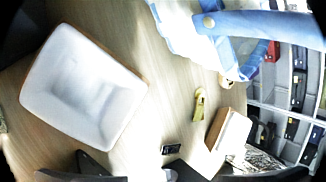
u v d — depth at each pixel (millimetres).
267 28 67
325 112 1049
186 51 172
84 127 142
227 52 112
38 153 141
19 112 121
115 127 153
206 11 98
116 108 161
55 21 128
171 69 229
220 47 114
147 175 247
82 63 141
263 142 1723
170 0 129
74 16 139
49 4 116
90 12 149
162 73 222
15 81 112
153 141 238
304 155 1159
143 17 187
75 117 140
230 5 221
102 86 157
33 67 92
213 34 107
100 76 155
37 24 68
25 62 117
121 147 210
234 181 88
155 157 248
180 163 264
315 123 902
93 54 126
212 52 132
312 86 1169
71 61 131
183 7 119
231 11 80
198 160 317
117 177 100
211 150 275
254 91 2082
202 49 139
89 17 150
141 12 184
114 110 161
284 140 1551
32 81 96
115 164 209
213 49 128
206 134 310
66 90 136
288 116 1281
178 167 254
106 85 158
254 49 174
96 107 156
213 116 309
